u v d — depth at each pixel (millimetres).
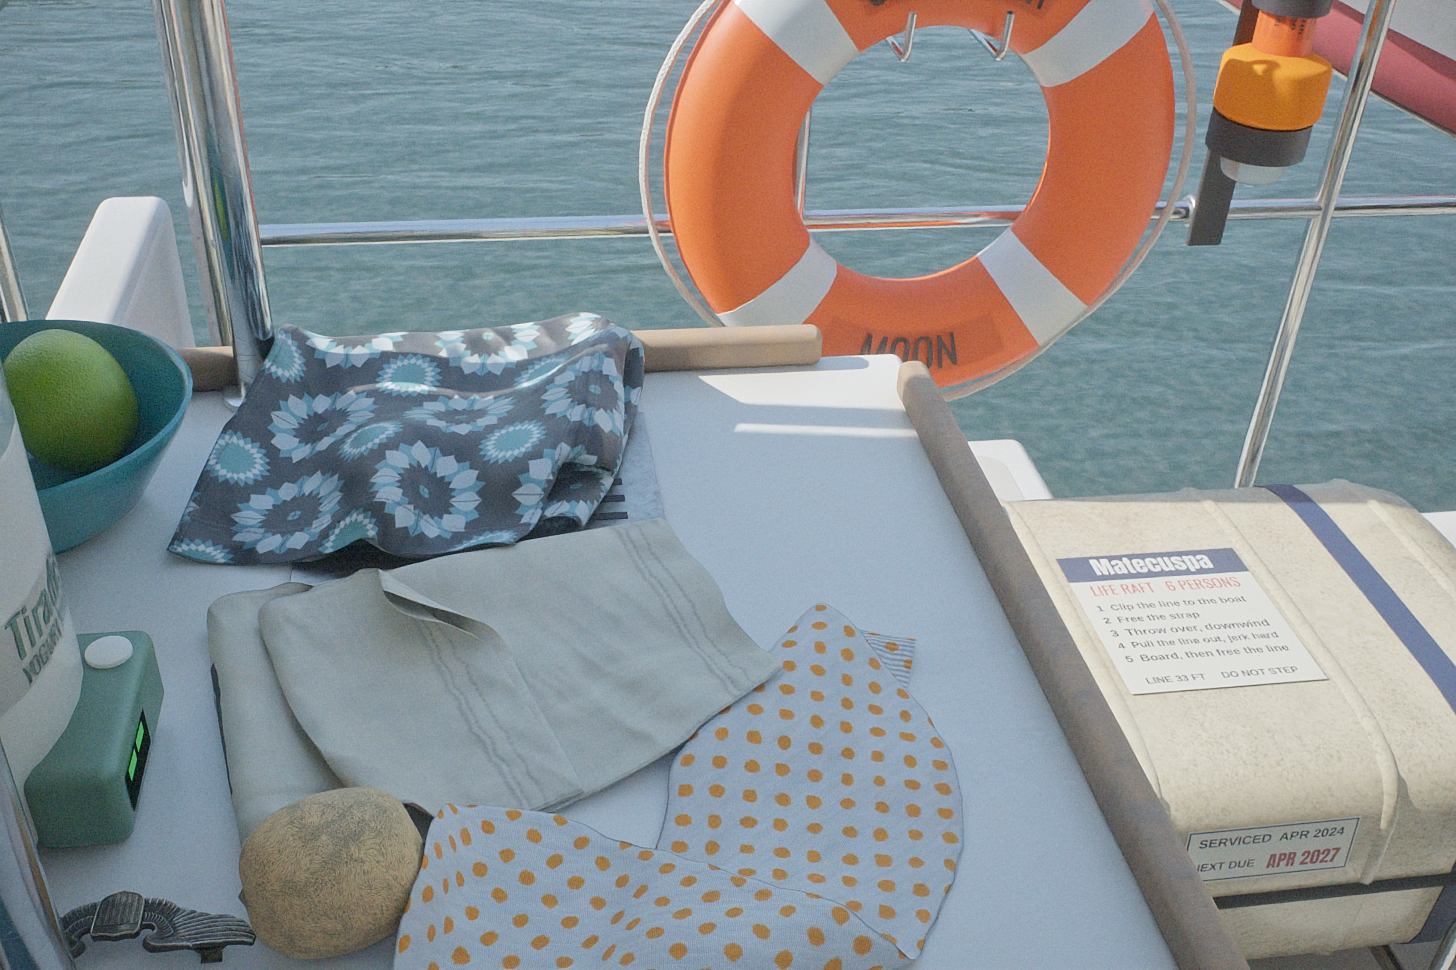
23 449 405
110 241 1366
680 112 1333
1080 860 449
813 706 484
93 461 564
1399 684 1325
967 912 430
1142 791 449
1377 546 1500
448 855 415
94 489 512
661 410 656
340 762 443
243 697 472
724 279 1416
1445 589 1443
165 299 1418
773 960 391
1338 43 2090
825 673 495
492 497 568
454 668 496
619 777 462
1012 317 1487
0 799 270
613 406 603
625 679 495
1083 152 1403
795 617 540
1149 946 423
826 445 638
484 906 420
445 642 505
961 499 585
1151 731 1265
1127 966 417
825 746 475
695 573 532
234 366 646
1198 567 1455
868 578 561
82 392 553
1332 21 2066
